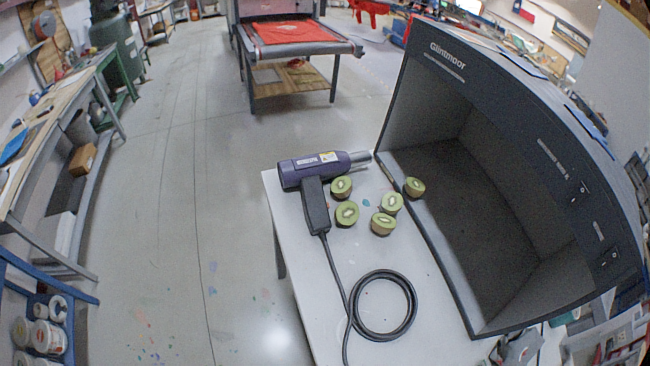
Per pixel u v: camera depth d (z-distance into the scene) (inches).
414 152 24.33
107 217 60.06
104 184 68.71
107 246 53.79
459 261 15.66
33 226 44.91
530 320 6.45
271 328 42.78
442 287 15.17
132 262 51.42
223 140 80.66
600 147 4.03
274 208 20.99
